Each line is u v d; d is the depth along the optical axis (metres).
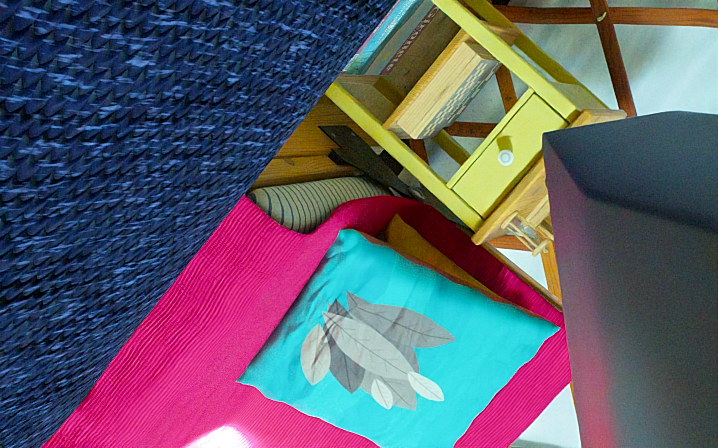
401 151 2.360
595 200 0.079
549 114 2.252
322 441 2.650
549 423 3.476
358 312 2.189
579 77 3.062
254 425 2.653
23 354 0.621
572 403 3.423
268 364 2.326
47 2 0.400
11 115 0.436
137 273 0.662
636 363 0.081
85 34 0.434
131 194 0.574
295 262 2.054
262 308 2.122
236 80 0.570
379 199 2.299
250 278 1.991
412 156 2.354
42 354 0.642
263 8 0.534
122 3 0.437
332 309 2.200
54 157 0.486
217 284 2.003
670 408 0.079
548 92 2.249
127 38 0.459
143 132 0.533
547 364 2.518
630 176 0.081
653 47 2.903
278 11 0.548
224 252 1.990
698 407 0.075
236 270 1.987
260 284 2.004
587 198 0.080
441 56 2.318
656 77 2.932
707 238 0.068
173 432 2.310
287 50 0.591
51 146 0.477
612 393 0.086
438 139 2.696
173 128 0.555
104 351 0.722
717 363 0.072
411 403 2.289
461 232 2.491
